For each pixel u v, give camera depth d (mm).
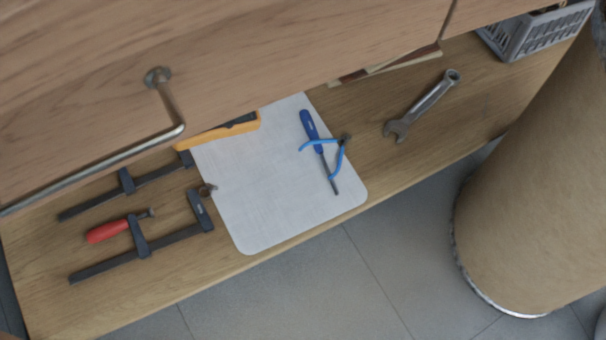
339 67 297
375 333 940
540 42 1074
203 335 909
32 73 120
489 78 1037
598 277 701
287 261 1001
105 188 826
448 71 1011
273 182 858
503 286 902
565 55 657
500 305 964
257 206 834
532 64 1081
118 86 208
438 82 1013
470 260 972
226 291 958
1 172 205
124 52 135
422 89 998
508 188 796
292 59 264
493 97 1010
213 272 774
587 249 652
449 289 997
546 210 694
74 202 807
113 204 813
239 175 859
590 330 962
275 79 273
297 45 256
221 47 225
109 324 711
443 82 997
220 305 942
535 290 834
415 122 954
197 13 139
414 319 960
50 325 695
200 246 793
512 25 984
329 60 284
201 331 912
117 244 779
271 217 826
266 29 231
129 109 226
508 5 339
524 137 750
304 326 937
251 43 234
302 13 234
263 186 853
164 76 215
